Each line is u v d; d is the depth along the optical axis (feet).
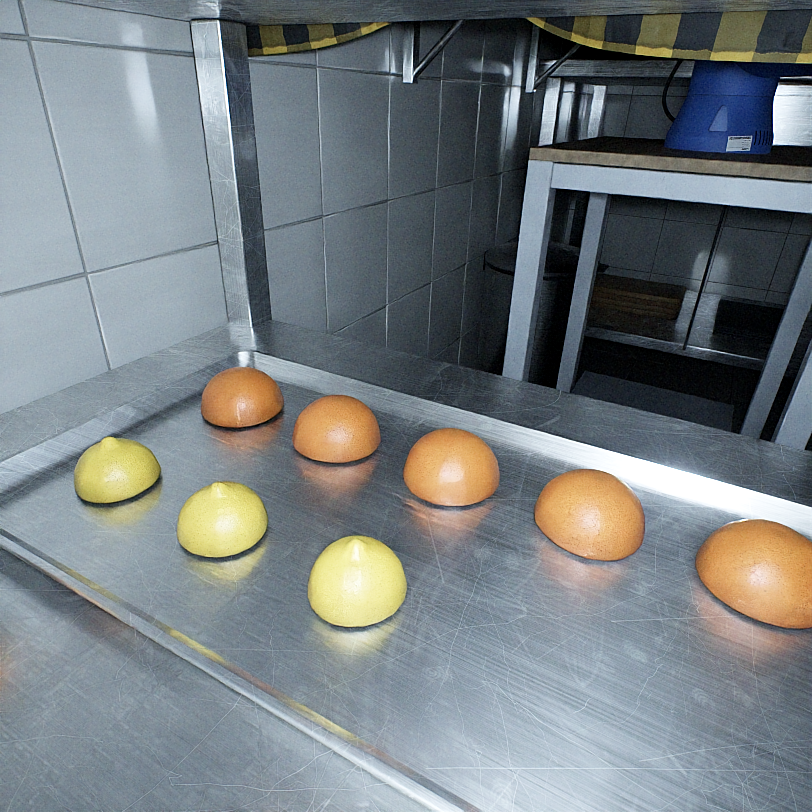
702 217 6.764
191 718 0.863
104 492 1.273
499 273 4.577
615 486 1.205
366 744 0.829
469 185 4.446
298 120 2.592
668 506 1.347
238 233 2.137
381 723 0.858
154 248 2.098
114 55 1.793
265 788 0.779
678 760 0.823
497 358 4.868
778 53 1.402
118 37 1.789
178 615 1.024
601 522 1.157
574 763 0.815
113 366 2.074
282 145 2.543
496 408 1.765
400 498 1.343
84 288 1.901
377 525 1.255
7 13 1.517
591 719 0.874
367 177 3.191
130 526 1.228
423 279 4.156
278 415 1.672
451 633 1.007
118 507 1.283
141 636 0.990
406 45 3.118
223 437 1.556
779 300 6.733
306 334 2.262
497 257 4.606
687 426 1.701
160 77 1.948
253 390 1.600
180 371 1.929
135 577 1.100
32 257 1.731
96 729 0.844
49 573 1.027
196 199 2.208
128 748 0.821
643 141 3.287
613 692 0.916
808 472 1.504
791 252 6.483
